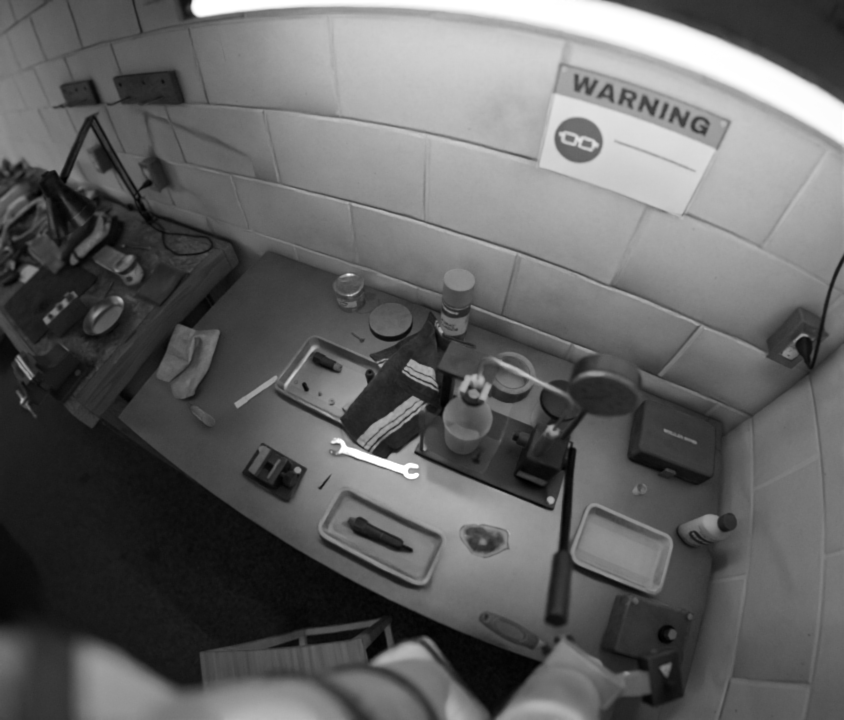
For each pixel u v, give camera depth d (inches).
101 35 26.41
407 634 49.04
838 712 8.34
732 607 21.76
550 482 29.10
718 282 23.37
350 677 7.97
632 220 23.43
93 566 48.31
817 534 17.14
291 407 32.52
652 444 29.09
